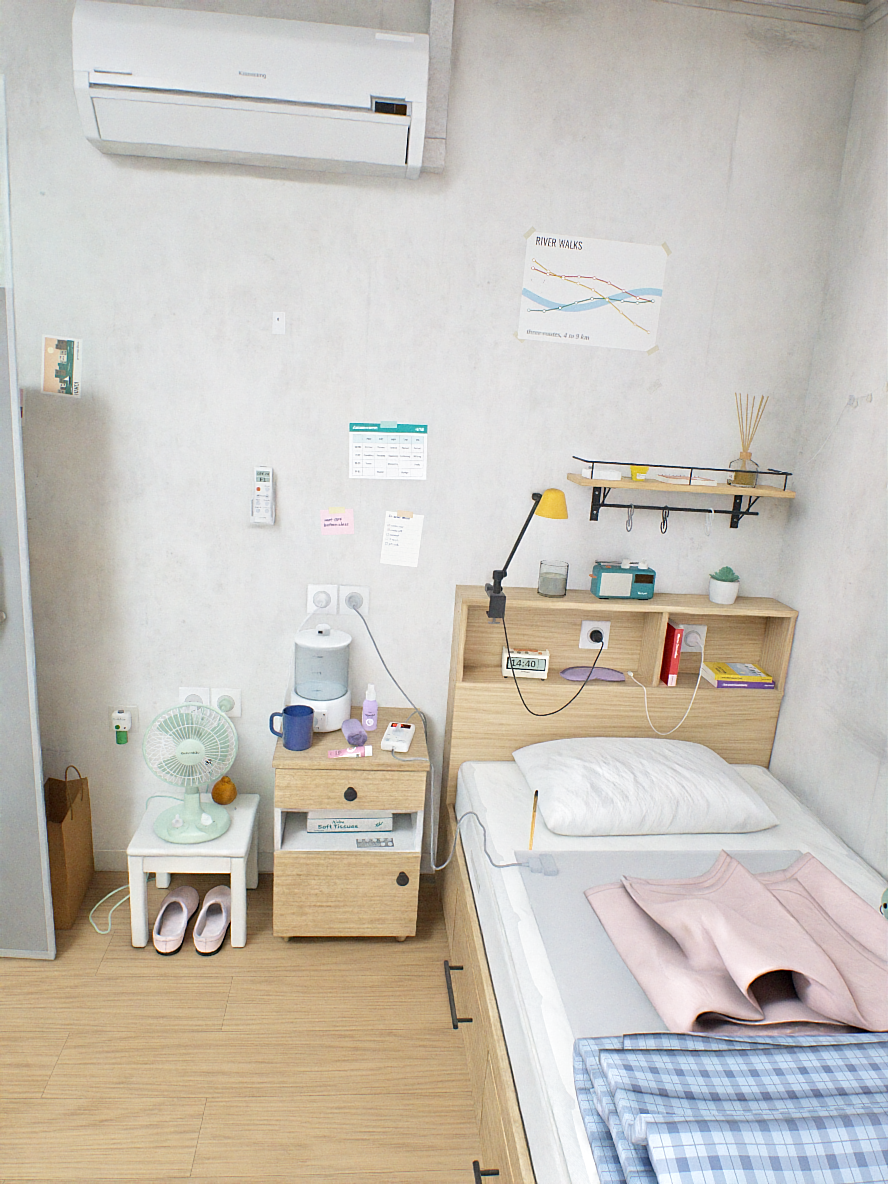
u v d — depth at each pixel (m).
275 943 2.115
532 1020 1.298
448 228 2.020
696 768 1.957
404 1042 1.817
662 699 2.240
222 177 1.941
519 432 2.166
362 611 2.236
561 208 2.033
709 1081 0.978
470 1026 1.691
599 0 1.920
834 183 2.079
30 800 1.860
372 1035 1.831
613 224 2.054
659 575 2.306
